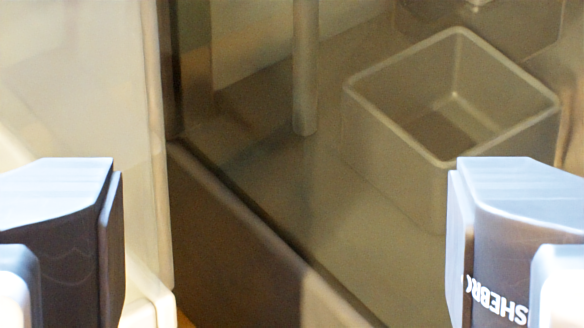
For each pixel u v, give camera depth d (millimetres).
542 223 173
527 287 176
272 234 512
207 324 575
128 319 413
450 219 198
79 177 191
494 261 179
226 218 526
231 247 532
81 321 181
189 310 583
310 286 498
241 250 526
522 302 177
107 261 183
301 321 512
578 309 125
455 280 192
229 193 525
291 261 504
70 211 177
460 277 187
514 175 191
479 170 194
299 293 505
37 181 189
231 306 551
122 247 200
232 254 533
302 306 507
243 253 526
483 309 182
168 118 534
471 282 184
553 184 188
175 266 577
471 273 184
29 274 130
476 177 190
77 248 178
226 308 556
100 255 183
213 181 529
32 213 176
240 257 529
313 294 498
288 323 521
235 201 522
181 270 574
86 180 189
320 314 499
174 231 564
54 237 175
